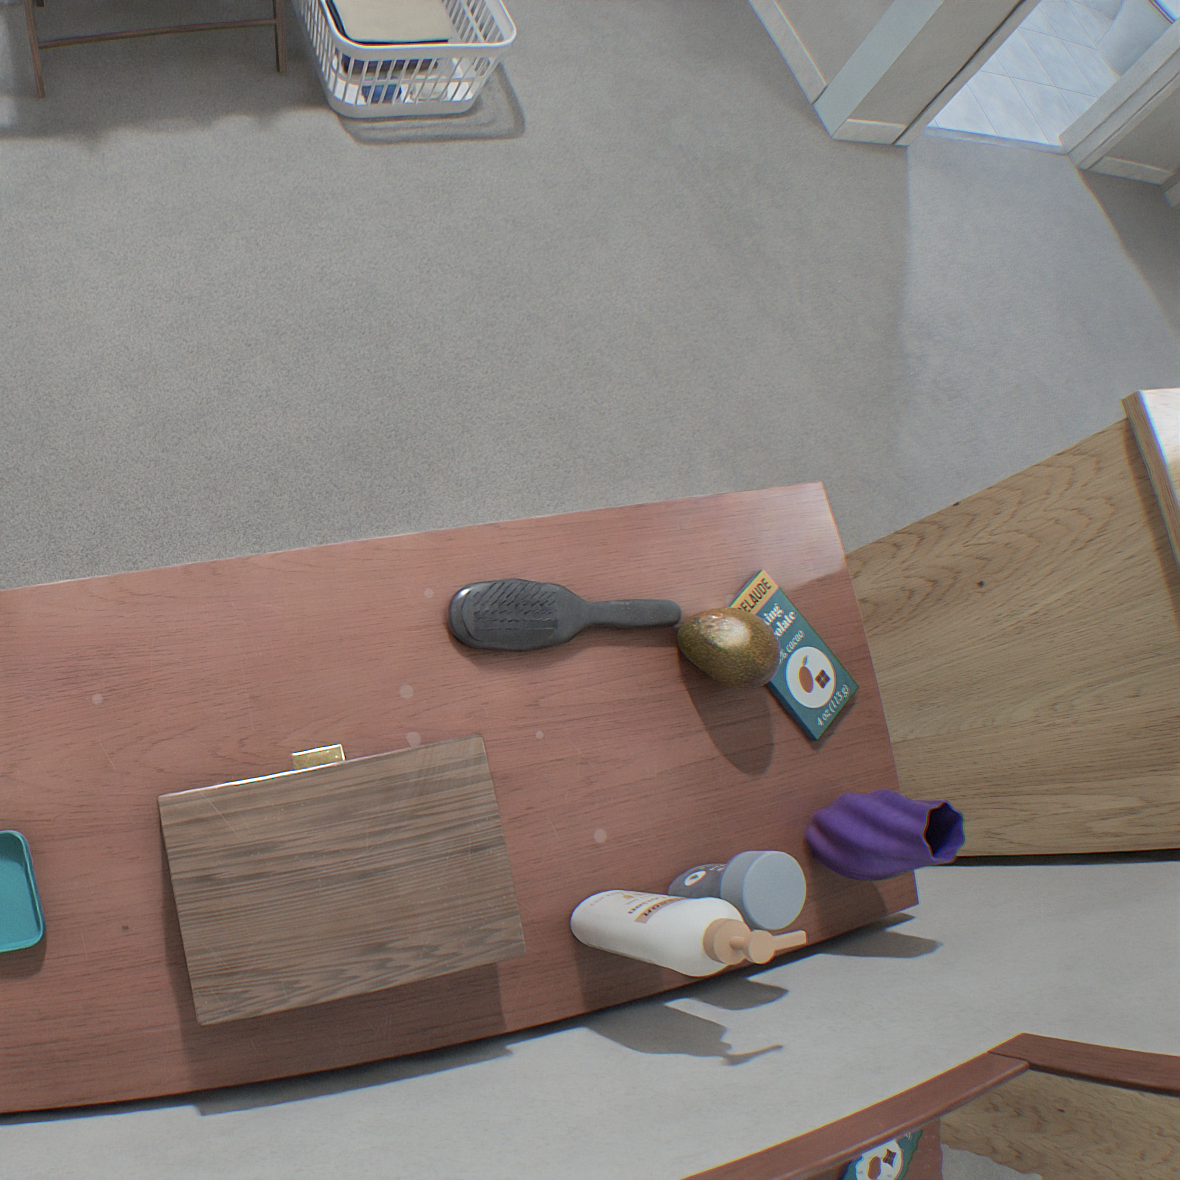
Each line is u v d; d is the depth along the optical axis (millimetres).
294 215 1871
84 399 1766
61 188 1895
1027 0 1375
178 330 1802
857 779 750
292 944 648
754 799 748
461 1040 705
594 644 786
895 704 960
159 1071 703
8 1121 712
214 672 784
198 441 1741
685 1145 431
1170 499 534
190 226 1865
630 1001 751
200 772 763
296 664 785
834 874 728
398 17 1880
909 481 1719
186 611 797
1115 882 577
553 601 761
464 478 1720
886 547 950
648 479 1718
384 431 1744
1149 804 582
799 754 757
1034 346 1818
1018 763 759
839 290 1841
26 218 1876
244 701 778
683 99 1981
